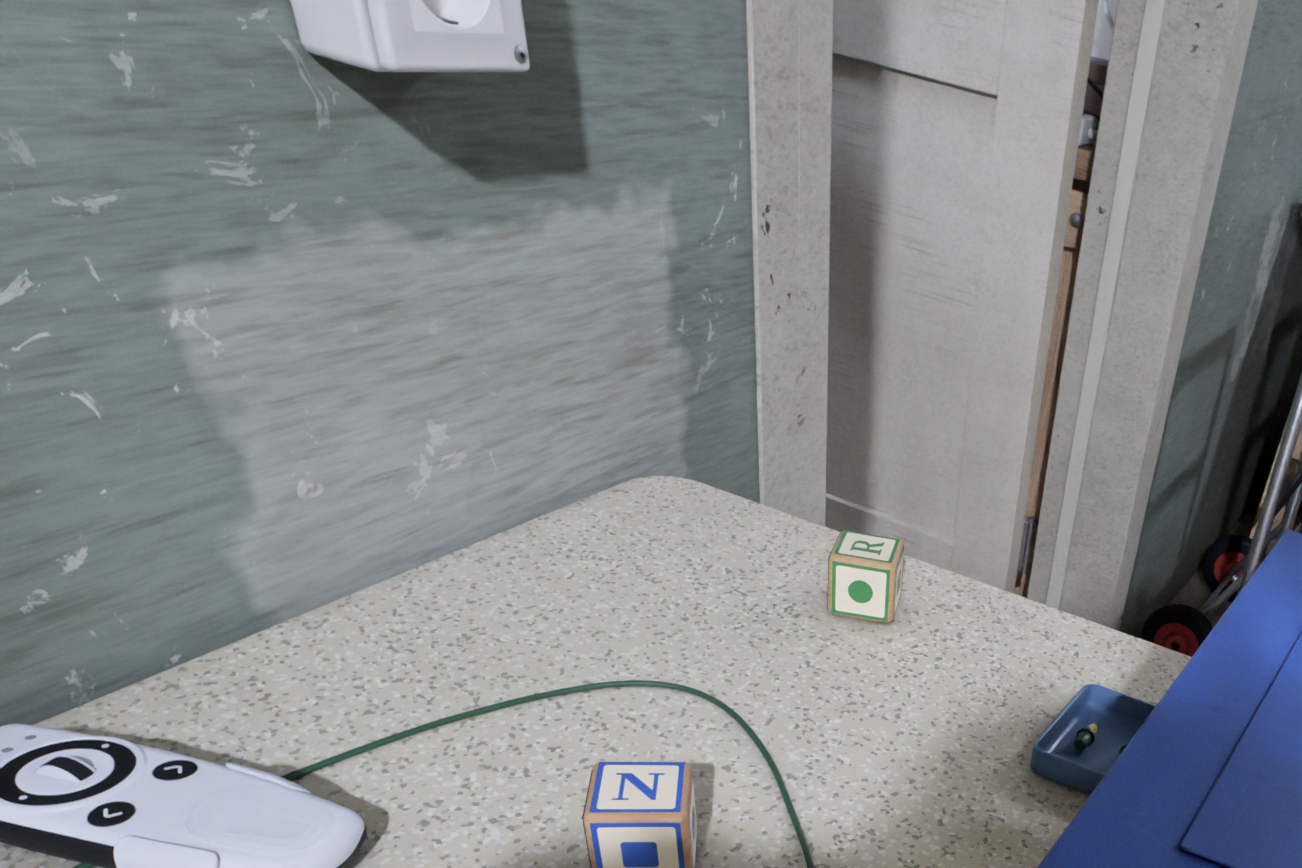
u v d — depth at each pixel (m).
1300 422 1.739
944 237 1.554
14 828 0.337
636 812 0.365
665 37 0.552
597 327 0.583
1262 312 2.052
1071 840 0.282
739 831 0.416
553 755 0.432
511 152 0.497
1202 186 1.425
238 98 0.390
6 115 0.335
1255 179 1.661
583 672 0.479
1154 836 0.289
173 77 0.370
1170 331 1.539
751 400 0.729
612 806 0.364
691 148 0.596
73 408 0.380
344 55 0.395
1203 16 1.312
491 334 0.524
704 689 0.485
